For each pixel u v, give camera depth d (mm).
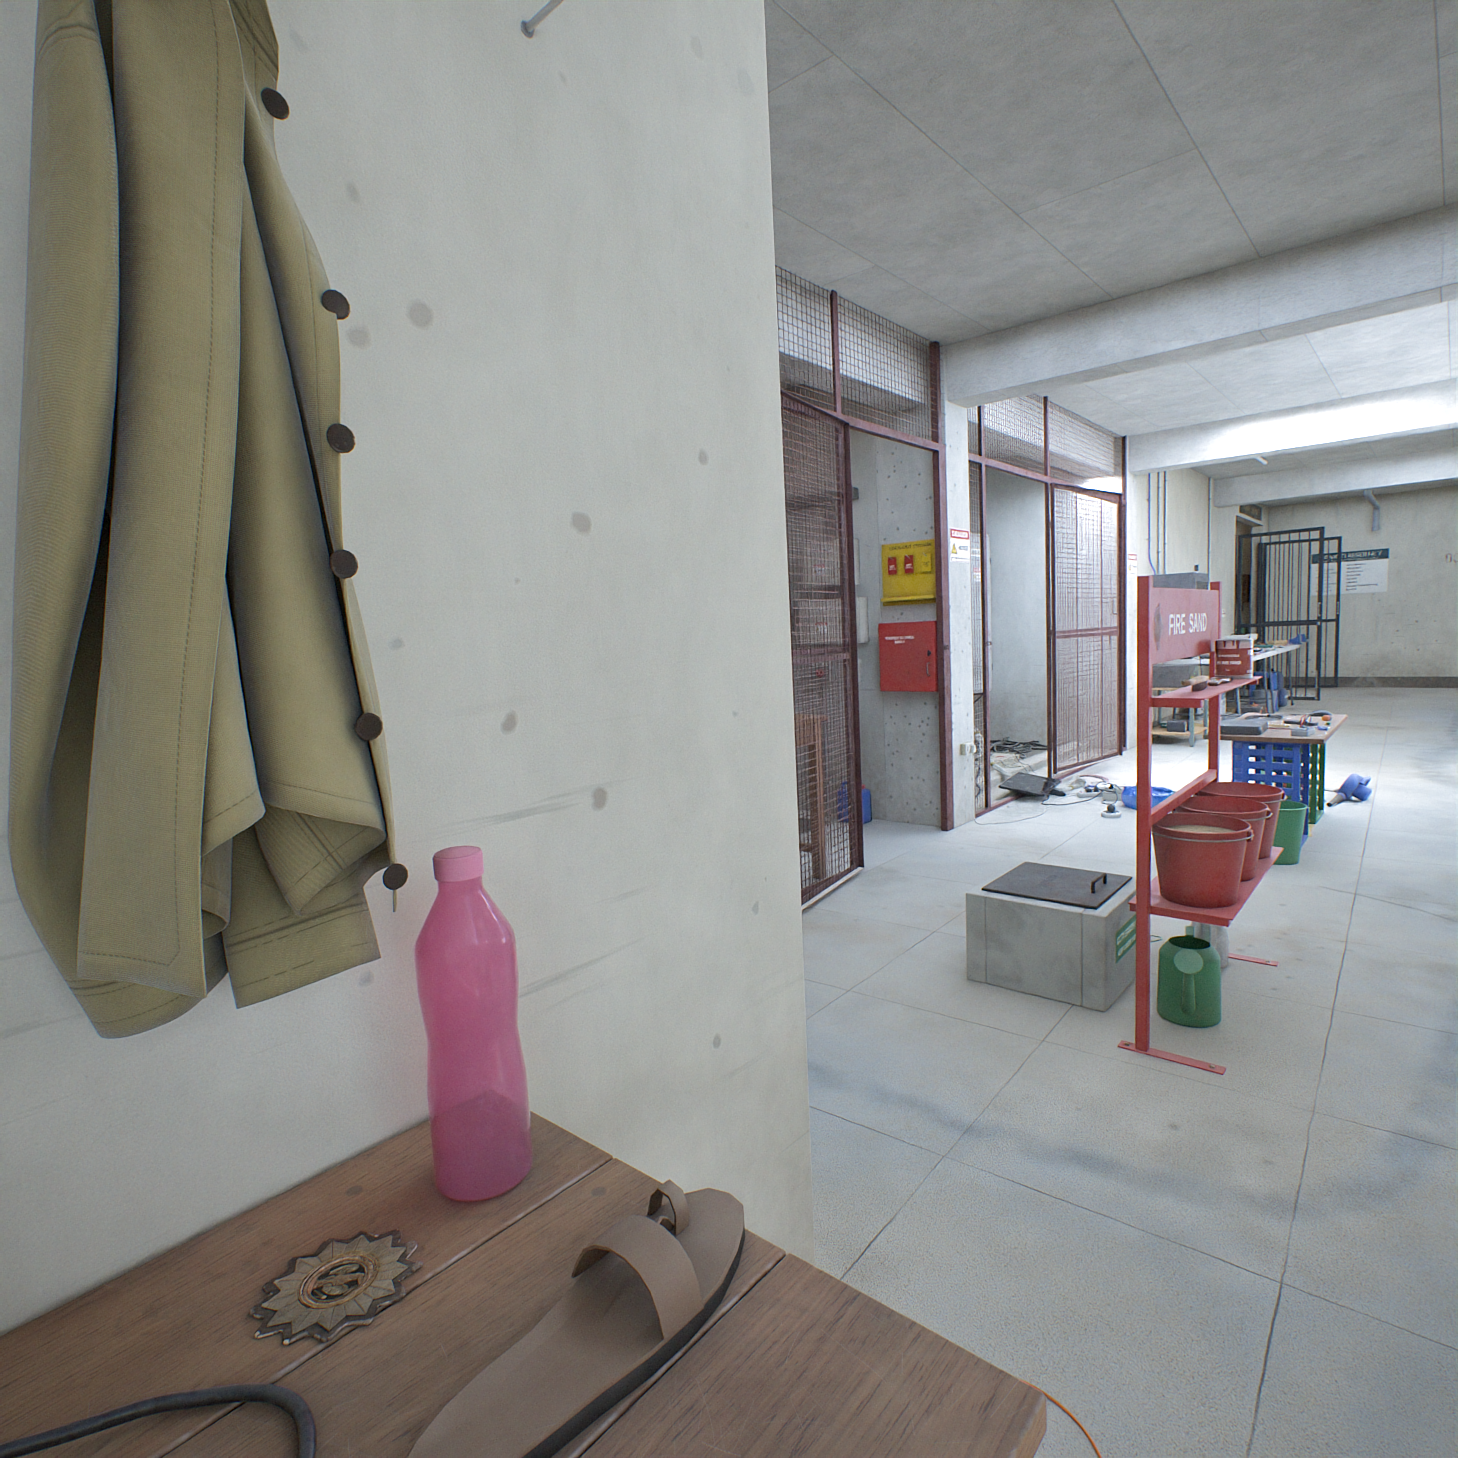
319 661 531
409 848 764
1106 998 2523
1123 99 2493
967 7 2093
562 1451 451
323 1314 547
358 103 707
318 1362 516
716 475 1059
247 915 597
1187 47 2281
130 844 477
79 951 488
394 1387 495
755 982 1153
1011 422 5580
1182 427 6887
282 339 536
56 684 479
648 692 983
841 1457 440
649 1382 491
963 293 3899
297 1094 696
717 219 1045
